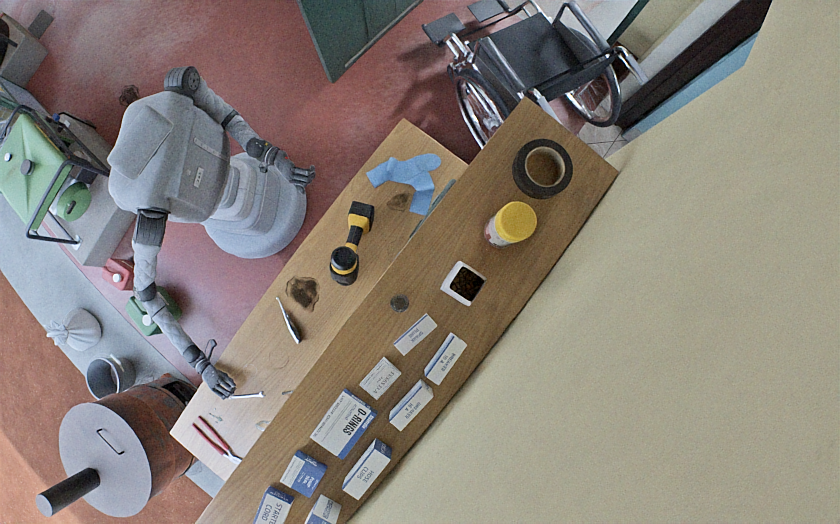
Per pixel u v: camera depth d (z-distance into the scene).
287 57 2.663
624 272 0.599
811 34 0.392
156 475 1.842
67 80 2.664
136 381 2.650
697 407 0.288
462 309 0.990
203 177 1.618
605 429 0.386
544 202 0.991
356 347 0.989
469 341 0.989
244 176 2.077
